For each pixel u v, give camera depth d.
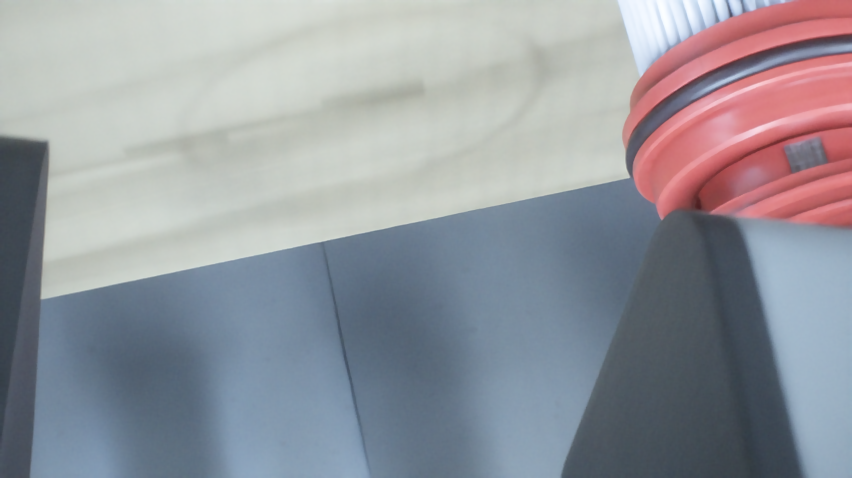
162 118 0.340
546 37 0.342
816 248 0.062
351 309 0.553
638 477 0.065
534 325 0.541
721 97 0.200
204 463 0.523
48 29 0.301
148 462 0.534
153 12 0.304
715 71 0.201
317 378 0.544
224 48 0.320
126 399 0.544
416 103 0.356
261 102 0.342
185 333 0.538
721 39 0.204
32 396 0.069
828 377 0.057
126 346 0.549
